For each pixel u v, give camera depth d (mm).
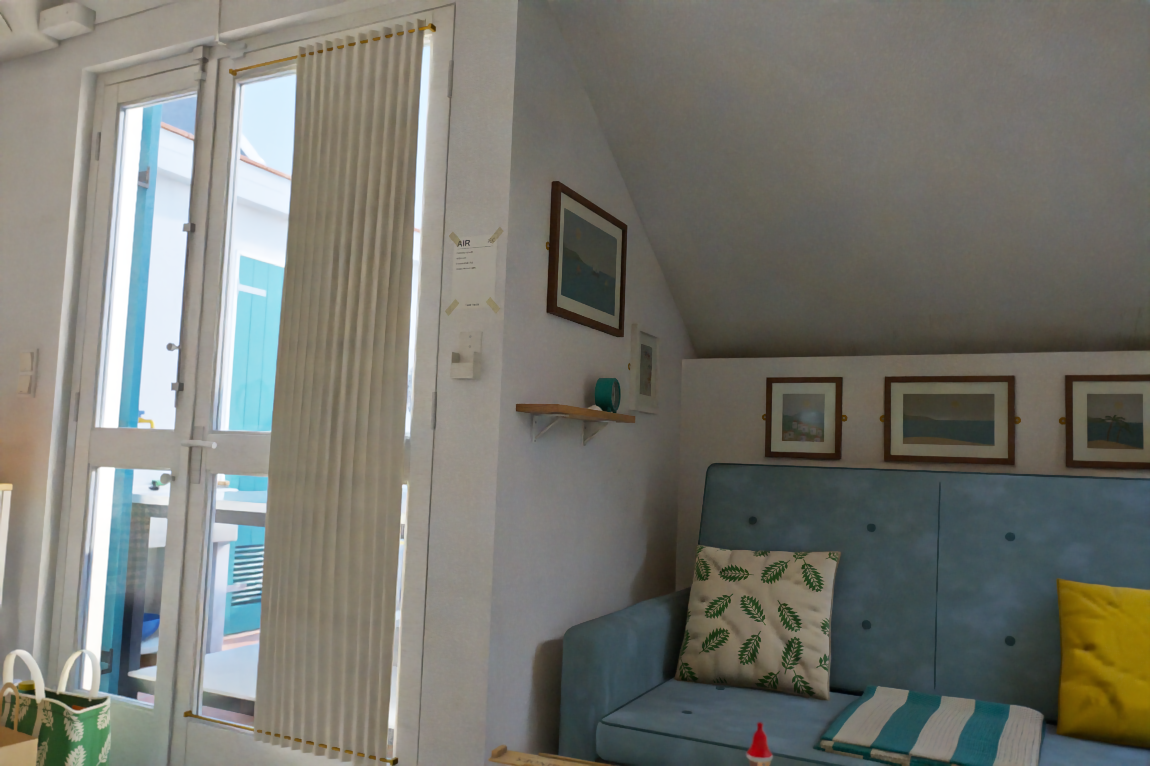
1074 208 2290
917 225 2472
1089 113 2067
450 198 2109
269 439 2368
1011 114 2121
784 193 2505
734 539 2589
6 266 2878
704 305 2995
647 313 2795
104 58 2745
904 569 2358
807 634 2274
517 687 2065
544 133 2188
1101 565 2175
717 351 3183
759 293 2873
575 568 2337
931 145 2250
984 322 2711
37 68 2897
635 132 2469
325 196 2347
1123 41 1912
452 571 2014
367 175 2284
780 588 2357
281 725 2234
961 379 2661
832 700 2215
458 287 2074
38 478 2709
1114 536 2186
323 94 2358
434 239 2181
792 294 2836
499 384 2002
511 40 2070
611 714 2036
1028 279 2525
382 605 2121
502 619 2005
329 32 2401
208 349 2500
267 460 2364
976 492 2356
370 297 2246
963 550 2313
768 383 2921
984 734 1883
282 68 2477
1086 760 1831
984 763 1707
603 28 2226
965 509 2350
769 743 1861
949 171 2299
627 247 2653
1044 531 2253
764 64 2188
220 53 2585
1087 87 2017
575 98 2342
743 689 2294
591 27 2232
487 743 1947
